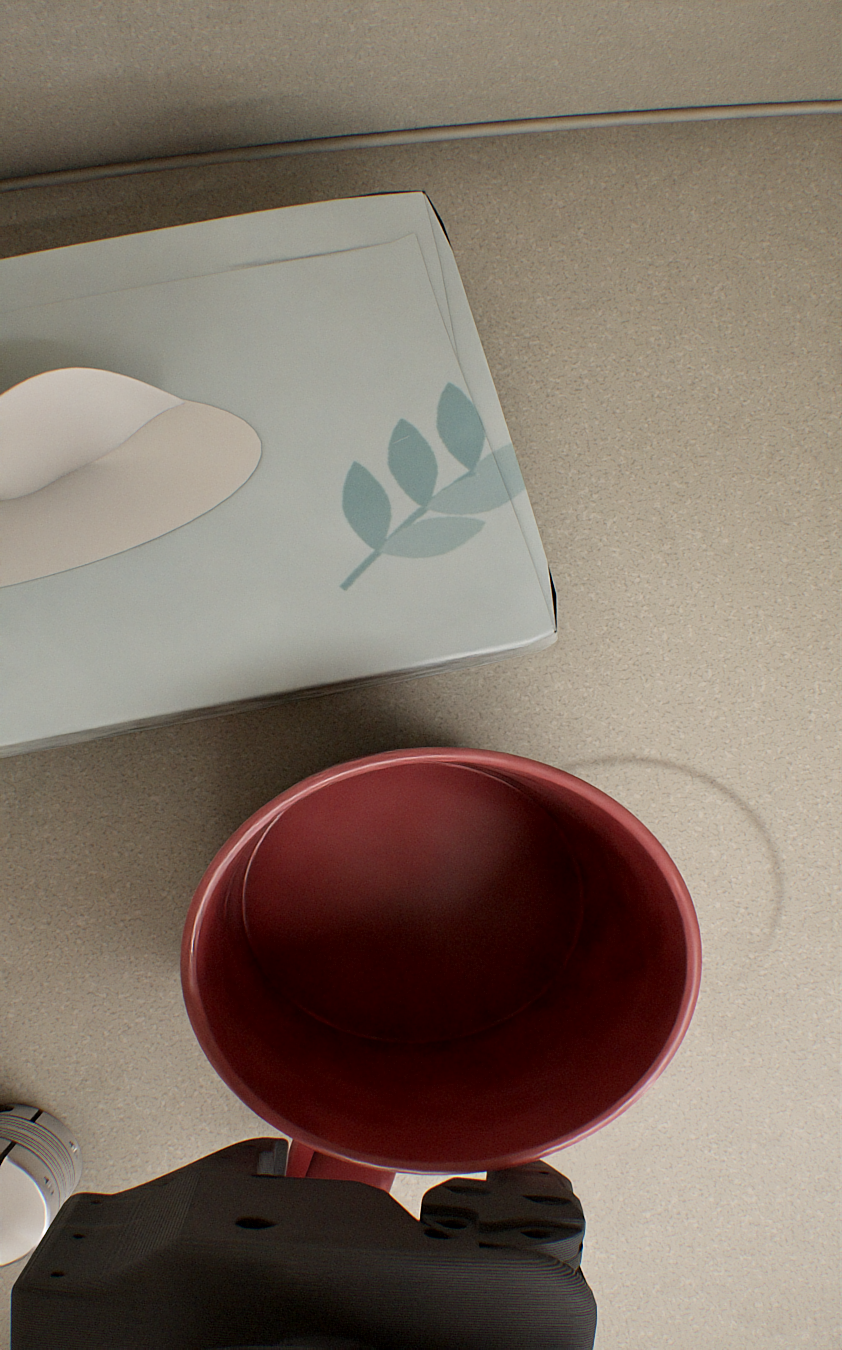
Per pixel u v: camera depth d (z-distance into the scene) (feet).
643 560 1.048
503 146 1.071
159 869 1.009
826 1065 1.022
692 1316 1.000
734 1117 1.015
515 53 0.950
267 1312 0.464
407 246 0.885
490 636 0.866
